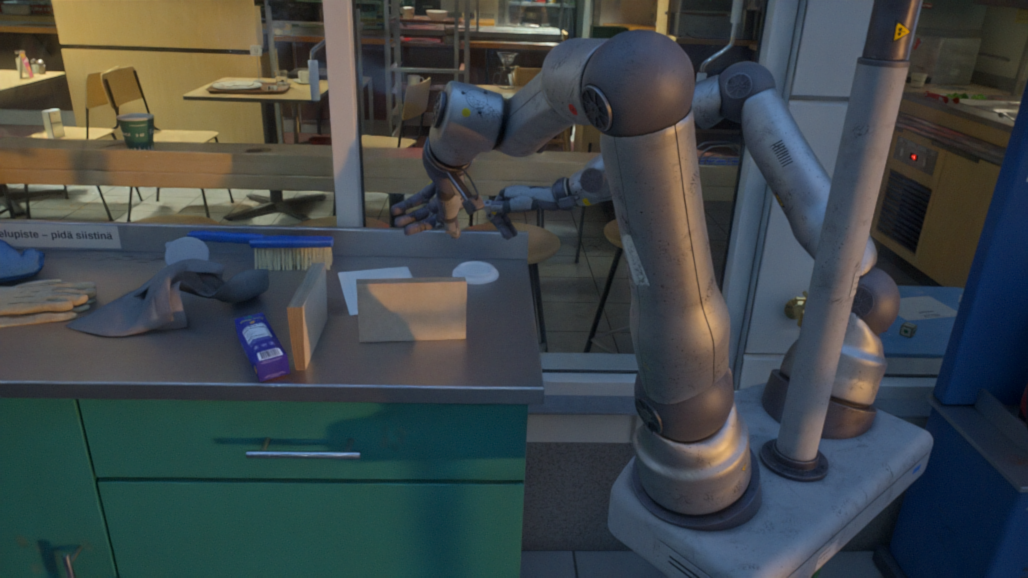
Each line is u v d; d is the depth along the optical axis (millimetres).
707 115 1180
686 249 681
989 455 1532
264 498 1177
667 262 685
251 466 1151
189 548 1211
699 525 868
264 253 1471
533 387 1092
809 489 951
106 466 1142
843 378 1053
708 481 835
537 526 1919
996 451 1547
